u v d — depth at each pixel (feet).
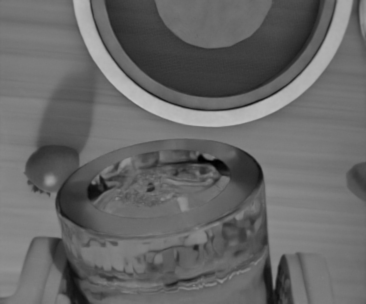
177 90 1.075
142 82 1.075
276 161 1.130
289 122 1.118
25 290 0.517
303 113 1.115
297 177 1.137
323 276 0.548
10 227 1.134
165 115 1.080
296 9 1.065
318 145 1.128
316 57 1.071
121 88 1.070
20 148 1.107
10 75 1.083
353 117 1.120
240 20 1.062
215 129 1.115
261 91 1.083
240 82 1.101
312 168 1.135
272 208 1.146
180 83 1.097
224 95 1.082
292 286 0.537
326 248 1.165
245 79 1.100
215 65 1.077
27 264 0.544
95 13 1.054
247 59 1.094
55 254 0.555
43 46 1.076
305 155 1.130
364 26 1.074
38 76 1.085
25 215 1.131
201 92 1.101
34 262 0.544
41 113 1.097
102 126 1.106
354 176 0.778
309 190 1.143
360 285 1.182
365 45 1.086
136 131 1.110
